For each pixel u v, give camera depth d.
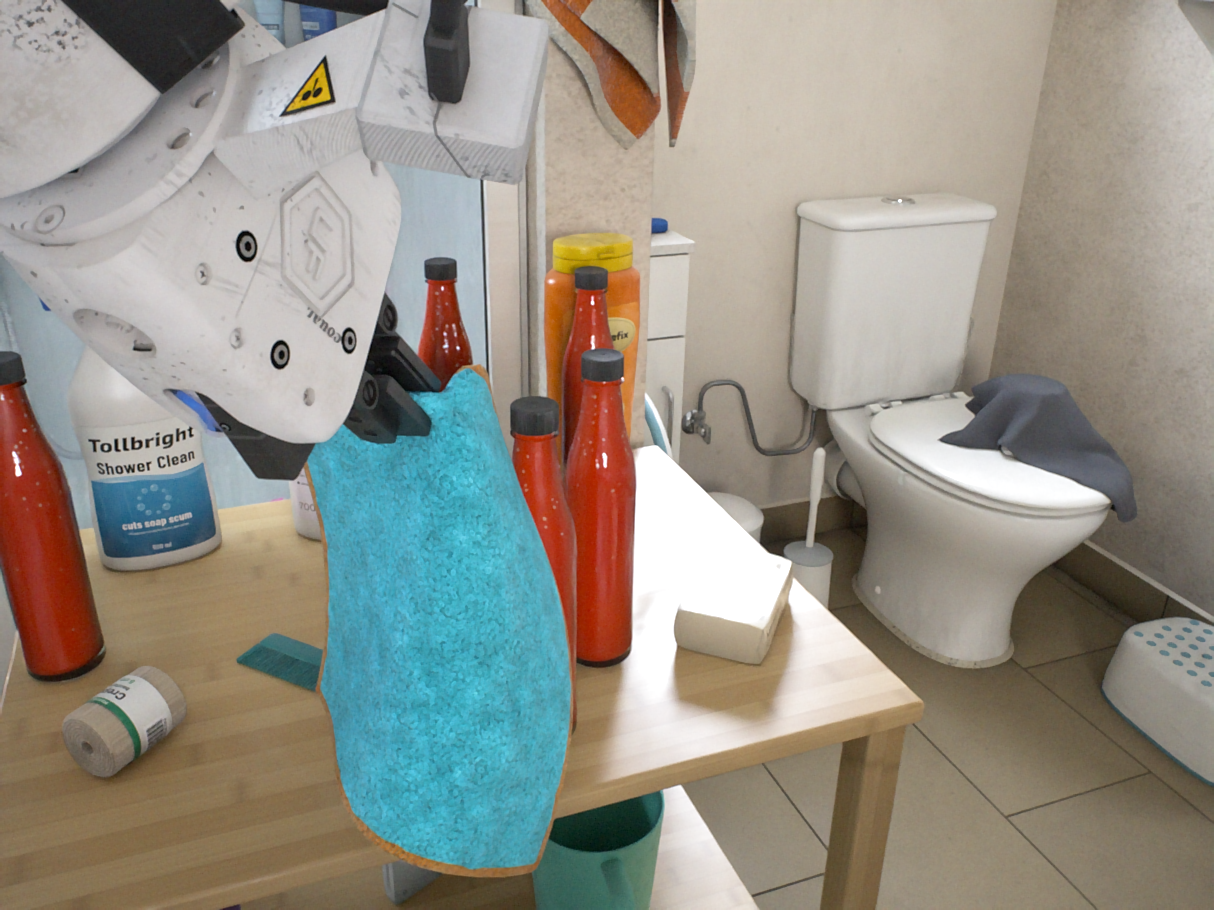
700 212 2.038
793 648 0.680
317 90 0.231
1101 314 2.142
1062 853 1.572
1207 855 1.574
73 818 0.535
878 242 2.001
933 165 2.191
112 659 0.658
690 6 0.731
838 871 0.694
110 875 0.501
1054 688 1.941
